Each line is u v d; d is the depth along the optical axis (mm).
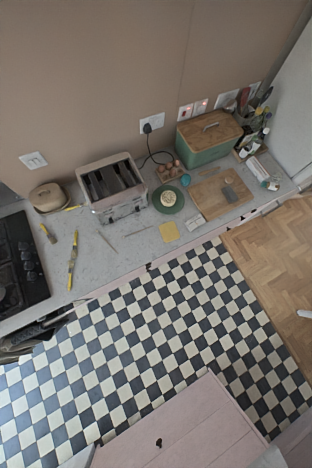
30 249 928
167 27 636
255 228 2058
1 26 468
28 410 1410
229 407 1088
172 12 607
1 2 437
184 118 1047
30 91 612
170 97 891
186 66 792
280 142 1184
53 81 618
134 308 1699
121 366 1546
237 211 1096
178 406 1319
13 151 761
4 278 875
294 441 1380
